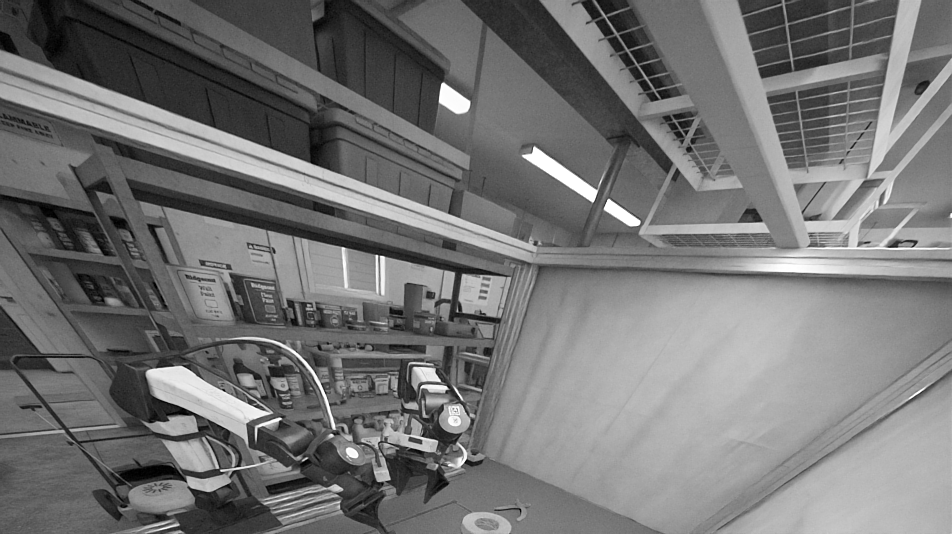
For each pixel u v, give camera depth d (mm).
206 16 918
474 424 2504
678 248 652
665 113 991
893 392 564
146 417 496
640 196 3114
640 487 1008
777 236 513
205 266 2608
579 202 3482
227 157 425
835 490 440
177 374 459
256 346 3233
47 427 2829
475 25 1489
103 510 1982
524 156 2518
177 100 782
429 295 3725
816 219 1722
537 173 2923
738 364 714
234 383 499
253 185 961
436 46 1641
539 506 1093
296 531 834
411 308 1804
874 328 569
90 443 2675
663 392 839
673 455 895
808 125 1031
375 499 568
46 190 1957
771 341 661
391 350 3902
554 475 1215
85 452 1786
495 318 1924
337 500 917
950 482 256
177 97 779
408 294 1753
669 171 1945
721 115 258
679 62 214
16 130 1778
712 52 203
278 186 477
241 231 2597
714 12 182
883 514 291
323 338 1347
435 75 1413
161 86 757
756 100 248
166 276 942
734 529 752
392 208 582
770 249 575
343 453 475
